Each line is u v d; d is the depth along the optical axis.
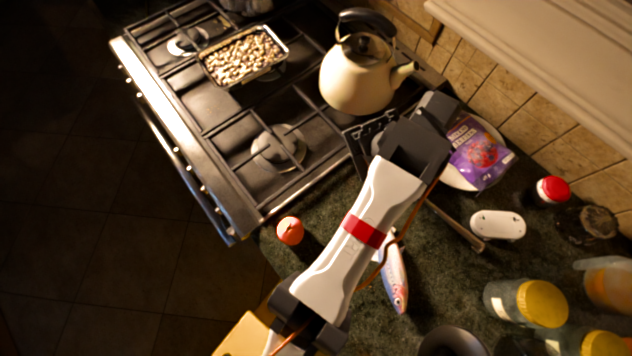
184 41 0.844
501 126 0.729
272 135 0.715
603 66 0.208
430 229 0.641
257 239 0.637
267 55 0.759
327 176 0.691
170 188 1.624
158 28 0.901
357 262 0.304
